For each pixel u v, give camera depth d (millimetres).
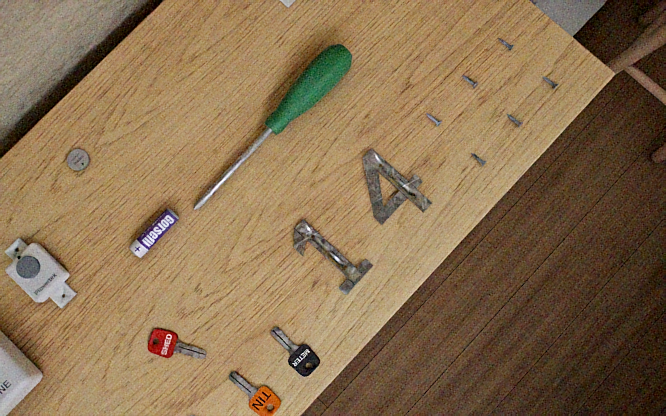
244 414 562
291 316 573
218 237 583
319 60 577
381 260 579
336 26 609
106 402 564
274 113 580
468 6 611
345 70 584
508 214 1371
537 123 596
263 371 567
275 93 600
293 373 566
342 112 598
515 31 608
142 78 603
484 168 590
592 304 1345
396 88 601
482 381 1325
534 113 597
